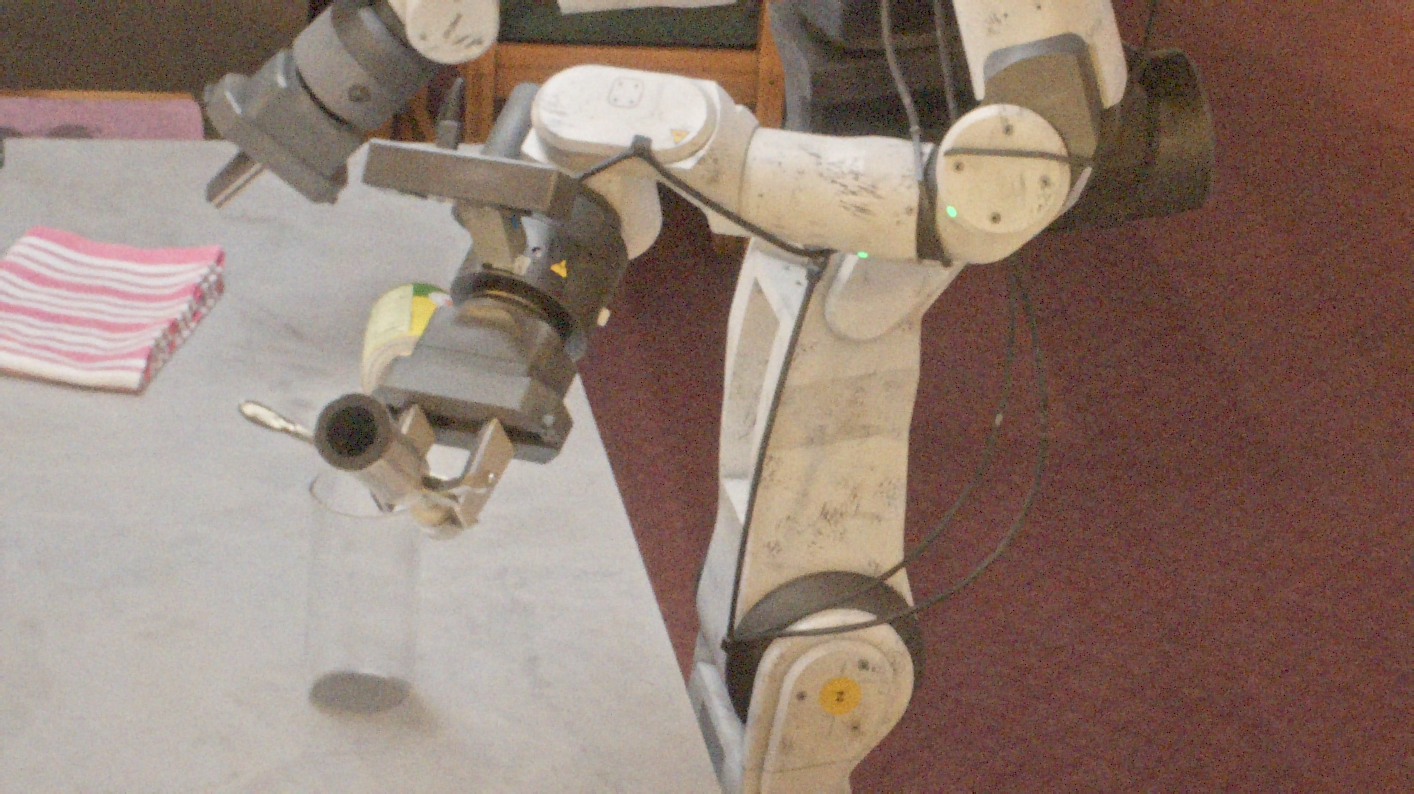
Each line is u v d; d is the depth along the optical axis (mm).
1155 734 3896
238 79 2709
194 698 2307
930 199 2180
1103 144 2219
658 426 4442
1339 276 5136
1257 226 5274
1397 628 4182
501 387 2115
